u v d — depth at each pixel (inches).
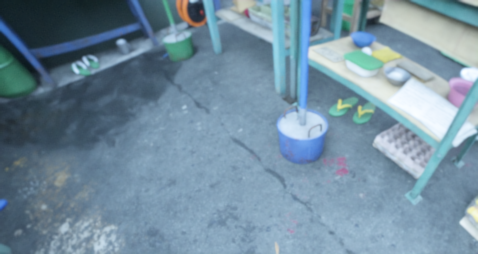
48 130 57.28
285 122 44.85
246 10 54.56
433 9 23.45
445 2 22.45
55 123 58.46
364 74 39.20
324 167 48.12
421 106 35.41
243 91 59.32
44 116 60.03
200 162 49.23
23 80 62.71
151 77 65.31
